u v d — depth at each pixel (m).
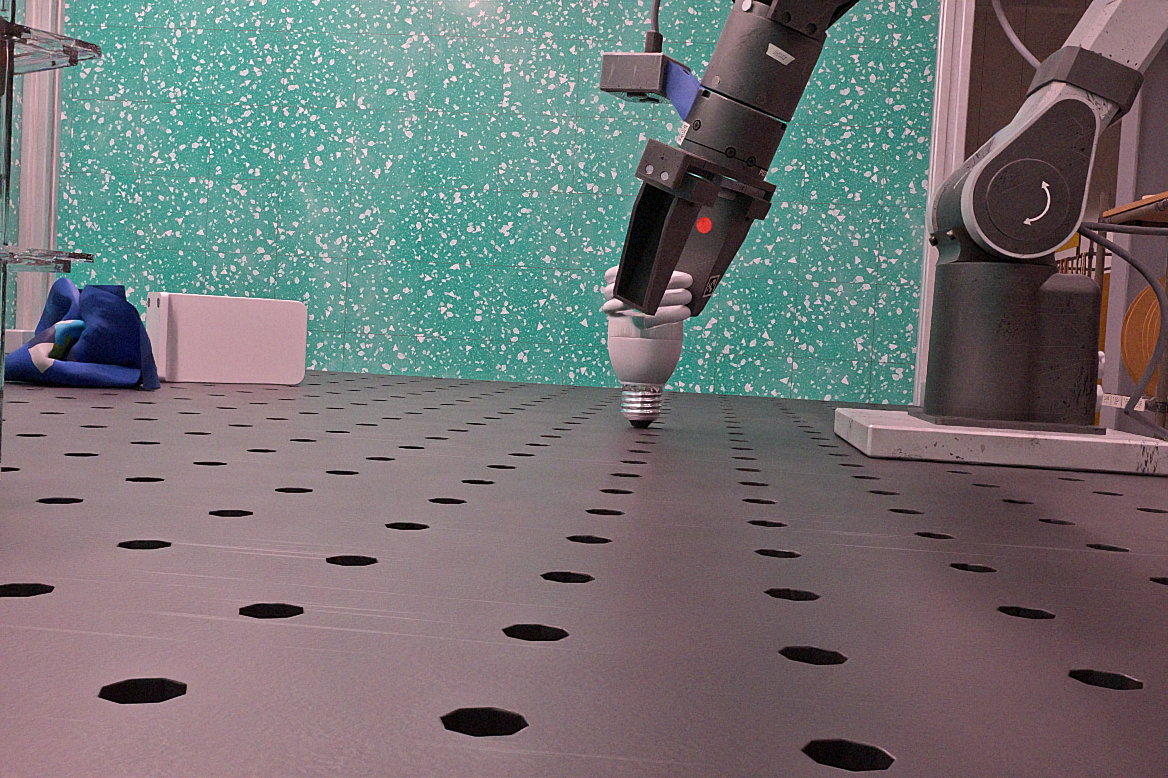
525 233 1.251
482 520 0.336
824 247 1.217
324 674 0.181
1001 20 0.789
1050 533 0.371
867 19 1.203
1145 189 6.337
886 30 1.202
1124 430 6.399
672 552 0.302
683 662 0.199
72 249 1.307
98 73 1.295
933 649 0.217
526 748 0.154
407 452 0.504
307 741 0.152
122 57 1.291
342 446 0.514
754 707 0.177
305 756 0.147
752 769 0.151
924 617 0.243
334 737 0.154
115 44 1.292
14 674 0.173
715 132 0.657
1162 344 0.637
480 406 0.829
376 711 0.166
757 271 1.226
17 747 0.145
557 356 1.252
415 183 1.261
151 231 1.296
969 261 0.640
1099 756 0.163
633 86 0.688
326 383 1.021
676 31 1.225
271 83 1.274
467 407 0.811
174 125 1.288
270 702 0.167
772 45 0.641
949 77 1.168
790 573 0.282
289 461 0.450
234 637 0.200
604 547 0.303
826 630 0.227
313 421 0.632
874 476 0.510
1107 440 0.582
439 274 1.263
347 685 0.177
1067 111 0.608
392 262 1.268
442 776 0.143
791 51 0.643
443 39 1.252
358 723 0.160
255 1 1.272
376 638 0.204
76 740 0.148
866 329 1.216
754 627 0.227
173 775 0.139
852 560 0.304
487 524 0.329
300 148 1.274
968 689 0.192
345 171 1.269
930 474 0.532
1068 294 0.627
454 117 1.254
